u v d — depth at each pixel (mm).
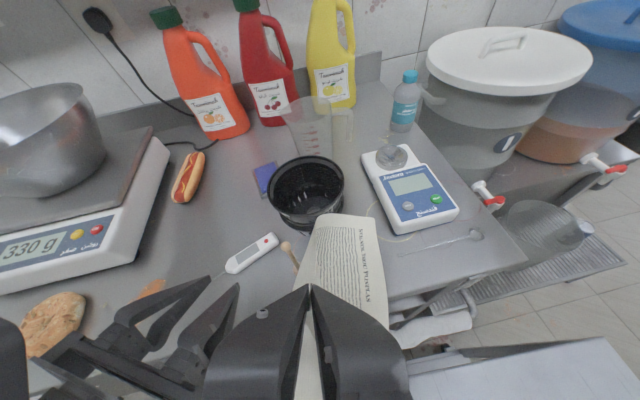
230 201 453
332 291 311
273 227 401
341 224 342
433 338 965
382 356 60
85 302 354
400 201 353
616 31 508
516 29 569
